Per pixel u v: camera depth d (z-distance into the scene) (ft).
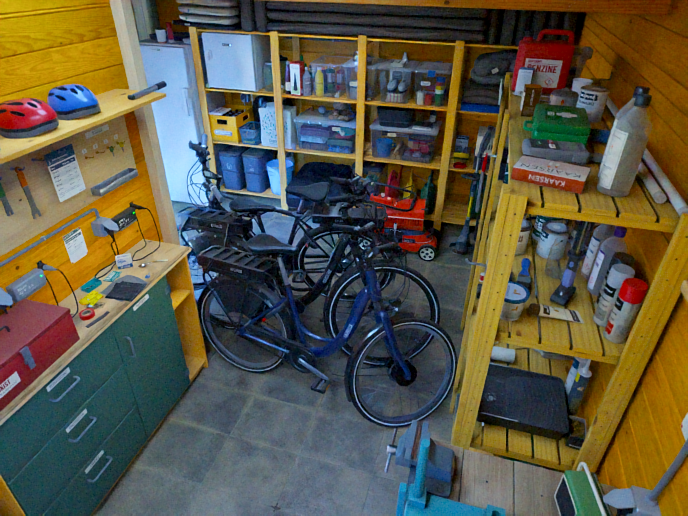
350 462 8.151
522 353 7.013
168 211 8.996
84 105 5.980
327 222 10.128
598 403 5.782
